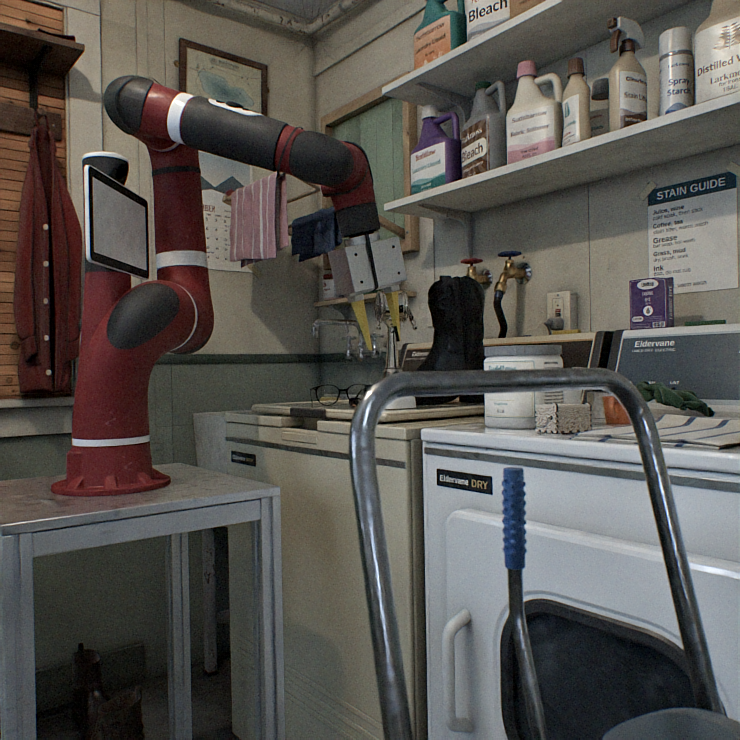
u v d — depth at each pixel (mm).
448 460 1117
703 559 773
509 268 1860
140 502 1104
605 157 1531
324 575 1382
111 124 2221
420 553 1194
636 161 1566
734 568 739
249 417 1615
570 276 1791
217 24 2454
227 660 2420
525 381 618
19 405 2003
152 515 1091
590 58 1732
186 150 1422
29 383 1958
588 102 1541
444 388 581
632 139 1412
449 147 1919
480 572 1021
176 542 1543
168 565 1556
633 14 1575
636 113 1475
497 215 1983
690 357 1365
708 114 1278
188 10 2386
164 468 1494
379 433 1232
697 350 1359
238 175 2497
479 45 1712
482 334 1581
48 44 1916
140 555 2270
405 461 1181
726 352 1313
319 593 1398
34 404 2028
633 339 1478
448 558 1073
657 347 1428
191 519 1130
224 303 2463
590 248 1743
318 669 1406
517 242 1927
